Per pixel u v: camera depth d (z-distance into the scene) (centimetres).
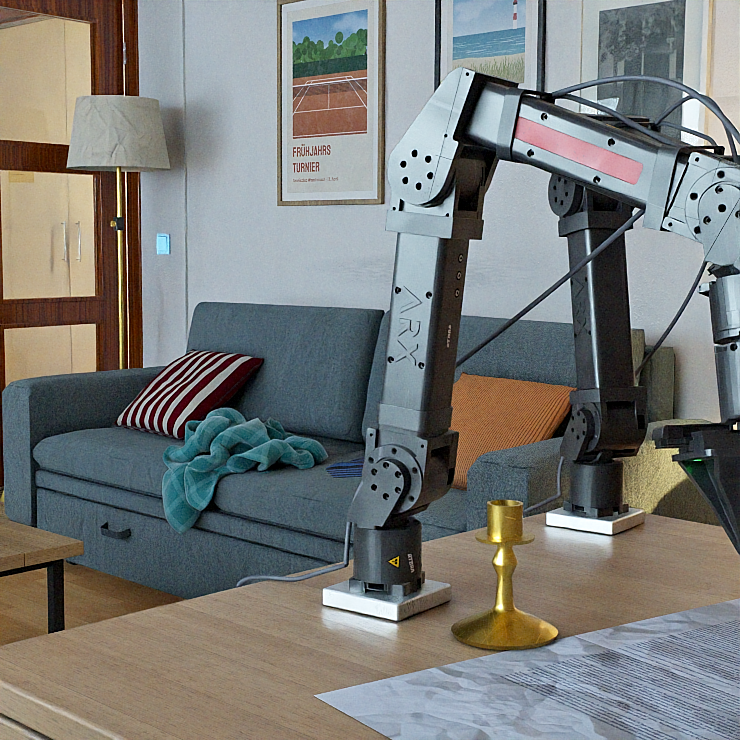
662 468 314.1
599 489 144.4
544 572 126.4
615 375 142.8
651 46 350.7
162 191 511.8
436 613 112.3
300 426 409.0
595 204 143.5
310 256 453.8
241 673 96.6
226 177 483.3
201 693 92.4
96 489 395.7
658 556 133.1
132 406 427.5
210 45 484.5
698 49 340.9
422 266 107.8
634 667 98.3
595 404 142.0
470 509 287.8
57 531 413.2
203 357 430.4
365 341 397.5
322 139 444.1
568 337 342.4
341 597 113.1
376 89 424.5
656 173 96.7
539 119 101.3
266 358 422.5
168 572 372.3
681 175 96.0
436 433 111.1
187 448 361.4
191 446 361.3
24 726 93.9
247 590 119.3
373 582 112.3
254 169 471.7
